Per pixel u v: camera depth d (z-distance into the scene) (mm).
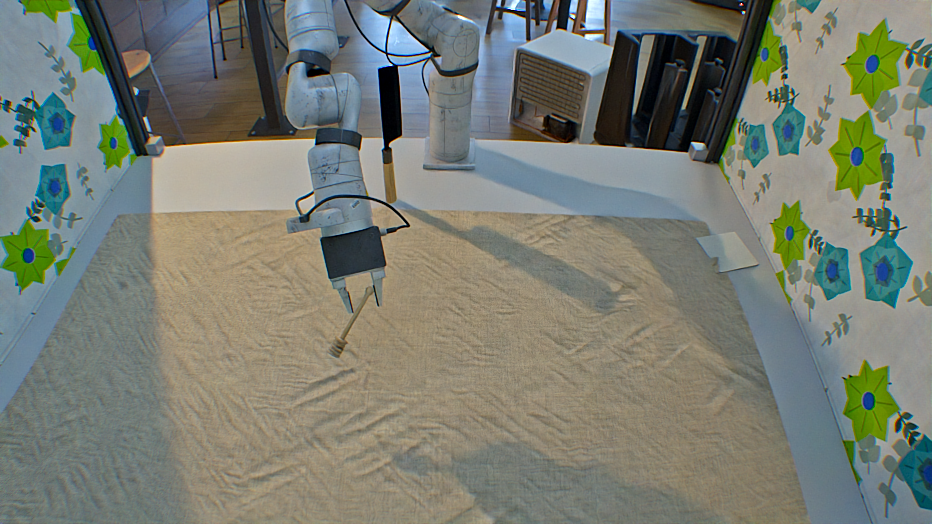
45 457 628
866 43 660
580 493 682
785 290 960
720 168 1246
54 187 857
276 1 4477
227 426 712
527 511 662
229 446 691
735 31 4645
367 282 923
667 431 751
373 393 773
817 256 850
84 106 926
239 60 3493
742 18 5061
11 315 754
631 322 892
